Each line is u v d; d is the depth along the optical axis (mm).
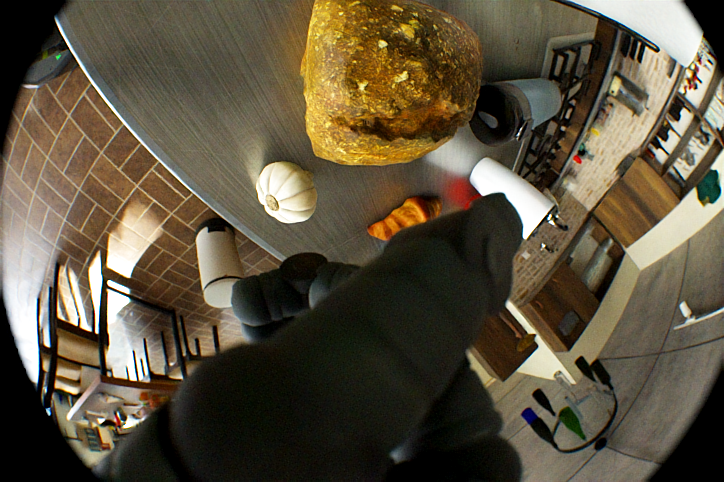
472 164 417
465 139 342
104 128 431
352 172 259
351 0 91
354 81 114
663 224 1154
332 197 268
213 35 91
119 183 614
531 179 835
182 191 898
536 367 2207
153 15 52
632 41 575
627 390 648
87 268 607
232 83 123
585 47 347
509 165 555
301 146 198
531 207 341
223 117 137
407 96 123
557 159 1969
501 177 384
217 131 141
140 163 656
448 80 125
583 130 1454
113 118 445
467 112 158
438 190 408
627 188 1383
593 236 2101
